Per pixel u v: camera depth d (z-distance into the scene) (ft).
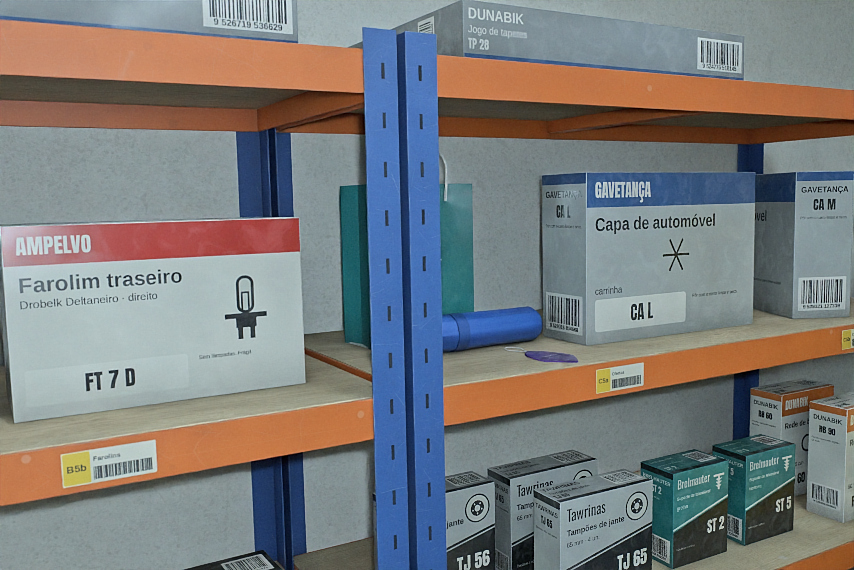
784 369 6.200
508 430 4.925
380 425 2.781
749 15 5.699
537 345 3.695
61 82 2.975
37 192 3.538
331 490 4.362
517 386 3.072
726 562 4.053
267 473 4.144
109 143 3.669
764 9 5.772
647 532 3.733
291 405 2.685
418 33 2.735
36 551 3.649
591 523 3.563
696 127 5.467
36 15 2.286
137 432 2.402
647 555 3.745
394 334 2.780
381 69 2.677
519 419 4.960
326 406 2.684
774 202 4.454
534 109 4.213
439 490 2.922
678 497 3.968
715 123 5.238
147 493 3.876
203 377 2.819
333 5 4.151
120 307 2.661
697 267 3.957
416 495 2.876
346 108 3.182
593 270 3.641
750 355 3.729
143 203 3.763
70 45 2.215
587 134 5.000
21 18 2.268
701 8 5.459
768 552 4.155
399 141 2.798
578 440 5.212
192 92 3.314
